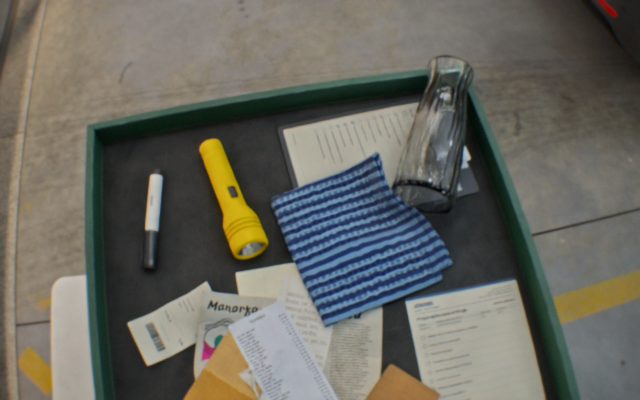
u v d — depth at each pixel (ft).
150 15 6.550
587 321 4.805
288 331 1.979
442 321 2.005
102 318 1.945
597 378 4.541
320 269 2.054
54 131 5.740
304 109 2.432
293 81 6.036
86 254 1.988
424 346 1.962
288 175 2.280
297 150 2.324
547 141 5.737
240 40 6.322
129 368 1.906
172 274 2.079
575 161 5.627
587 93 6.082
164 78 6.062
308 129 2.372
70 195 5.373
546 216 5.318
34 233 5.169
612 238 5.206
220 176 2.157
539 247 5.163
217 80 6.041
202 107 2.298
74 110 5.870
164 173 2.280
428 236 2.091
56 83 6.063
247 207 2.098
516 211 2.090
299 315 2.010
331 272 2.047
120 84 6.031
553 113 5.918
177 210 2.203
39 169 5.514
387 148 2.333
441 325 1.998
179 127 2.388
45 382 4.484
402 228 2.114
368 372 1.917
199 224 2.176
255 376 1.880
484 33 6.458
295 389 1.883
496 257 2.122
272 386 1.882
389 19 6.512
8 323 4.723
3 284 4.905
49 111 5.871
